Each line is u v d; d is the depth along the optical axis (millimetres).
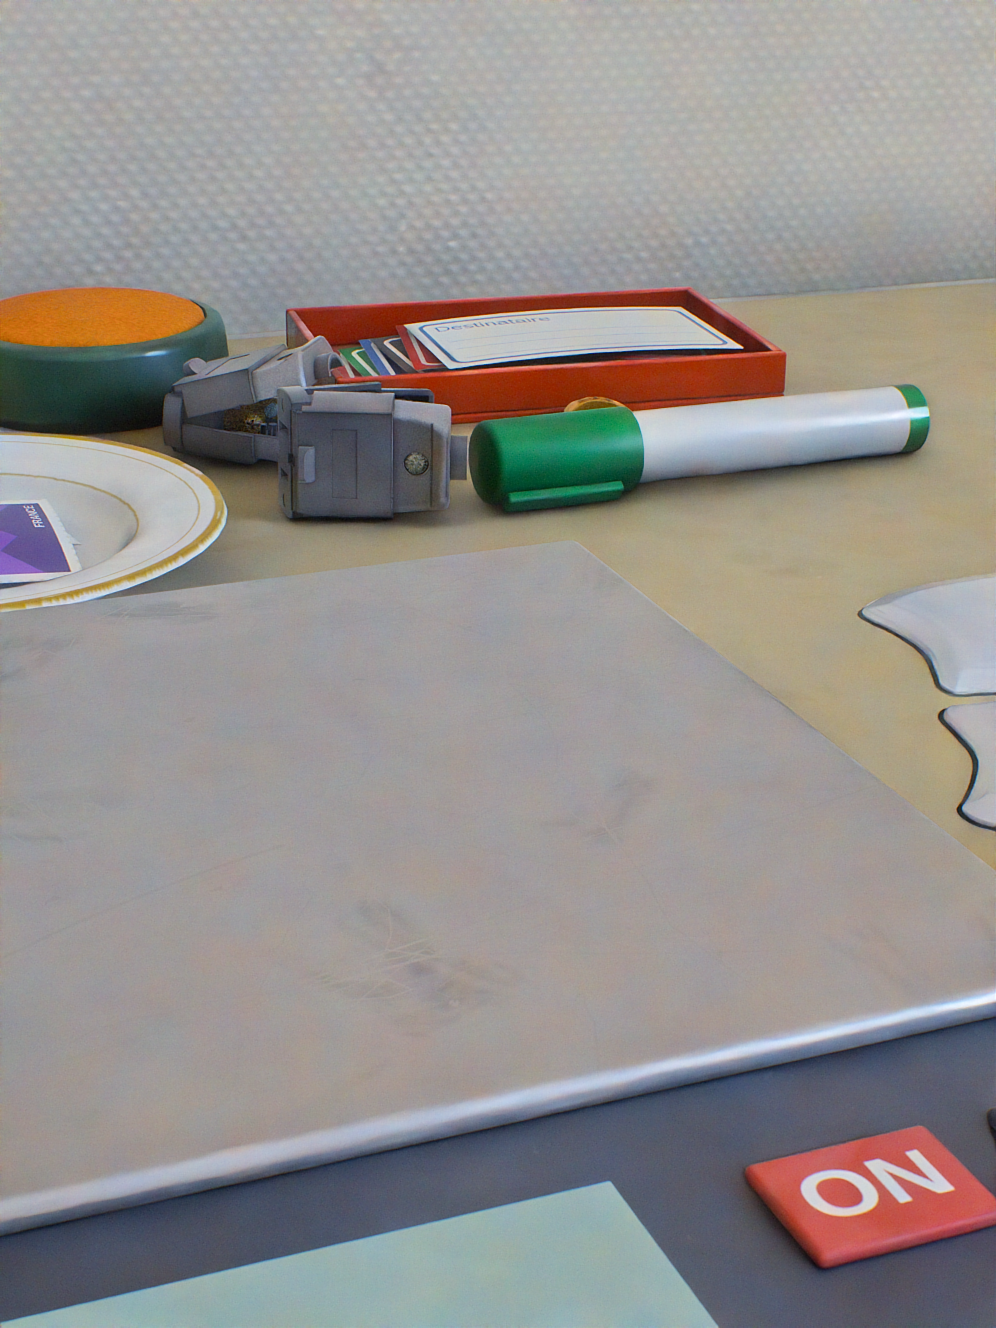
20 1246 270
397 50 787
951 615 530
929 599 540
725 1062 302
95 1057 299
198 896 340
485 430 601
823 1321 259
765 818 365
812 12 831
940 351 763
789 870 349
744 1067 304
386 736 393
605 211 833
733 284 861
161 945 326
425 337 719
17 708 403
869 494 623
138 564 520
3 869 347
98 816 364
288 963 322
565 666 423
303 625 441
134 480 581
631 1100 299
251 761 383
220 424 638
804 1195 276
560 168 822
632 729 397
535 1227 274
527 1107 293
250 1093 291
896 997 314
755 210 852
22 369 662
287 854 352
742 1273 266
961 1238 273
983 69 861
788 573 565
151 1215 276
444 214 814
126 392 666
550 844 356
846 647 520
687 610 541
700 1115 296
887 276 880
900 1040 314
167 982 317
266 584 461
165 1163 277
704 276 855
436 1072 296
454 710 404
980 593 544
